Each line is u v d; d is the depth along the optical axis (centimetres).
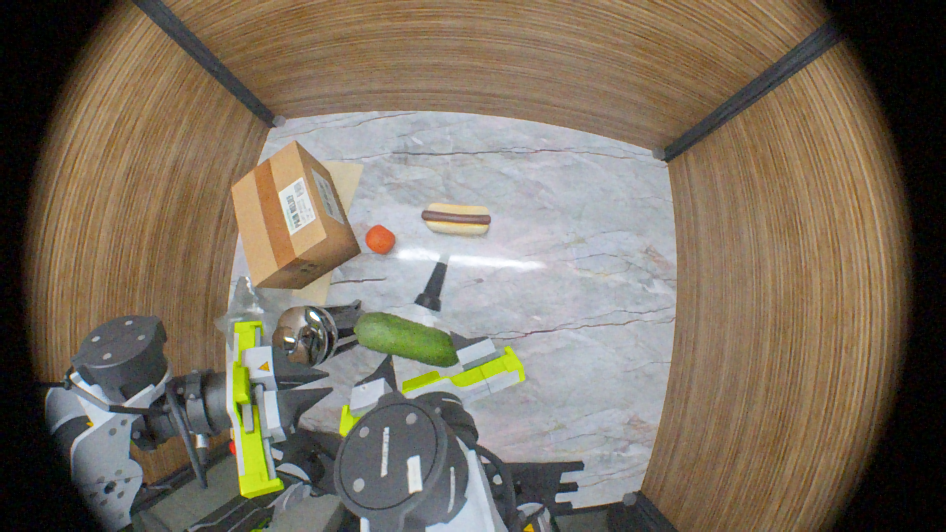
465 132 55.4
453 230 49.2
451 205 49.5
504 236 52.8
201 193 38.6
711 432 32.5
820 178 16.4
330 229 39.7
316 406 48.3
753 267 30.4
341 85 45.8
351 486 7.8
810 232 19.1
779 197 24.4
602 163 55.1
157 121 23.5
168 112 25.1
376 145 55.0
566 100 46.5
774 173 24.8
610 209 53.8
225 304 49.5
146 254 27.0
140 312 25.9
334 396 48.7
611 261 52.4
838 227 14.4
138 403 7.8
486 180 54.1
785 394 20.1
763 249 28.3
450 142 55.1
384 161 54.5
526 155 54.9
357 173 53.8
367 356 49.8
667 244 53.1
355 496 7.4
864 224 10.5
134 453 18.8
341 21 29.2
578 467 45.3
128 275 23.4
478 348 23.2
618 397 49.1
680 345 47.8
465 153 54.8
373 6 27.1
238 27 24.6
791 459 15.3
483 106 52.9
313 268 44.4
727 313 35.7
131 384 7.8
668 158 53.8
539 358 50.1
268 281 37.5
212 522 15.7
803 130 17.6
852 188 11.6
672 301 51.6
